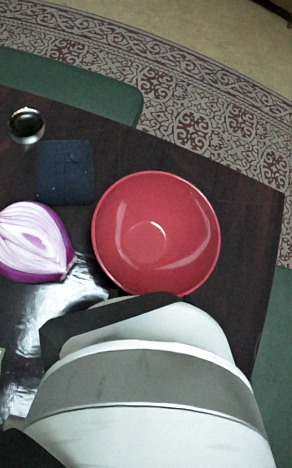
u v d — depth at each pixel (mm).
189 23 1239
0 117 296
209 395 65
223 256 324
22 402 241
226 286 318
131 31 1126
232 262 326
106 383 66
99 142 318
